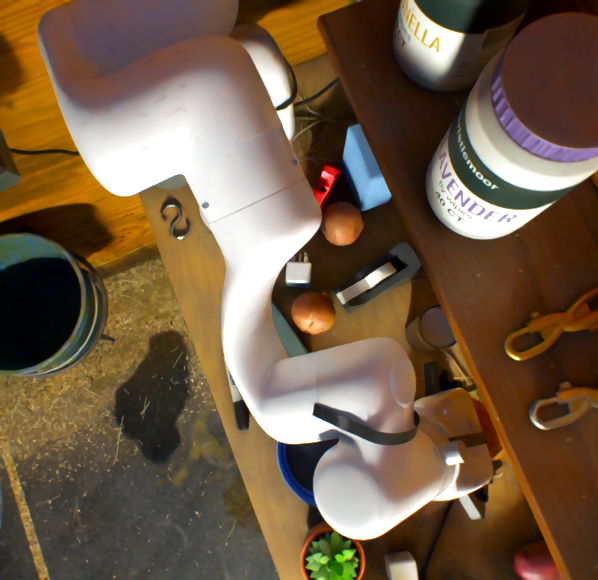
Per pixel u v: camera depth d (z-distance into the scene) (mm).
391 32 560
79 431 1845
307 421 473
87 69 452
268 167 418
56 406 1859
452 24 448
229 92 406
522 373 504
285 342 972
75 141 421
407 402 454
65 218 1368
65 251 1231
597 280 516
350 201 1062
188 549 1780
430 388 627
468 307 514
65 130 1025
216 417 1845
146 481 1816
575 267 519
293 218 425
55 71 432
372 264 998
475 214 463
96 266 1773
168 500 1805
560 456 492
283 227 423
